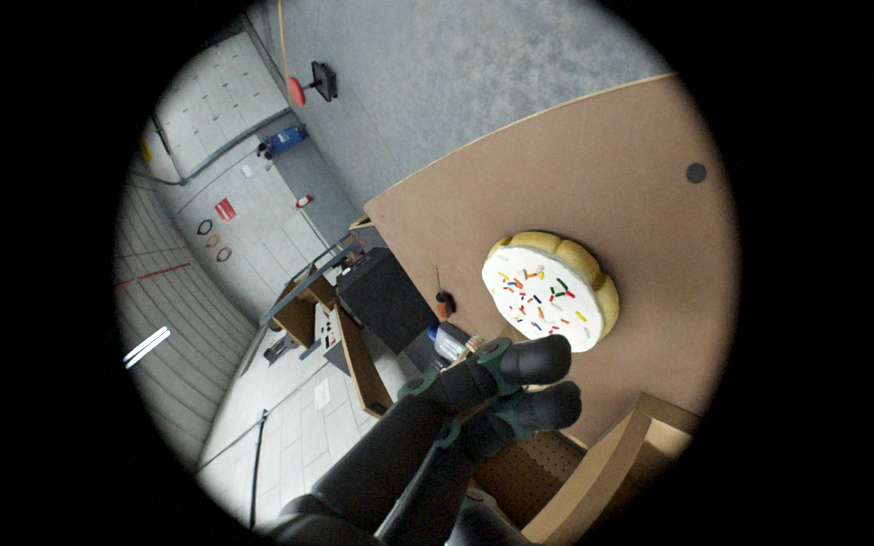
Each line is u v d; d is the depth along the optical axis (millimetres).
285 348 1725
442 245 195
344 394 915
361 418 741
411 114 1153
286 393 1139
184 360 1376
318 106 2107
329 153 3135
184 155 2098
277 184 3435
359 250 1489
